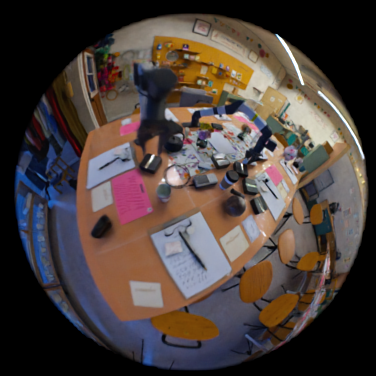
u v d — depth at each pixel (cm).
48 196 61.8
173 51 79.5
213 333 17.2
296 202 100.5
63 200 80.6
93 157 44.3
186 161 54.0
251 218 46.8
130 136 56.1
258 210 45.7
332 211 93.1
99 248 27.7
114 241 31.1
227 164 54.4
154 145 55.5
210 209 45.0
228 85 218.5
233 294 81.8
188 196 45.7
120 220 35.2
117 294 20.8
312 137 215.5
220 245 38.9
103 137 52.6
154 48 58.3
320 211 63.6
